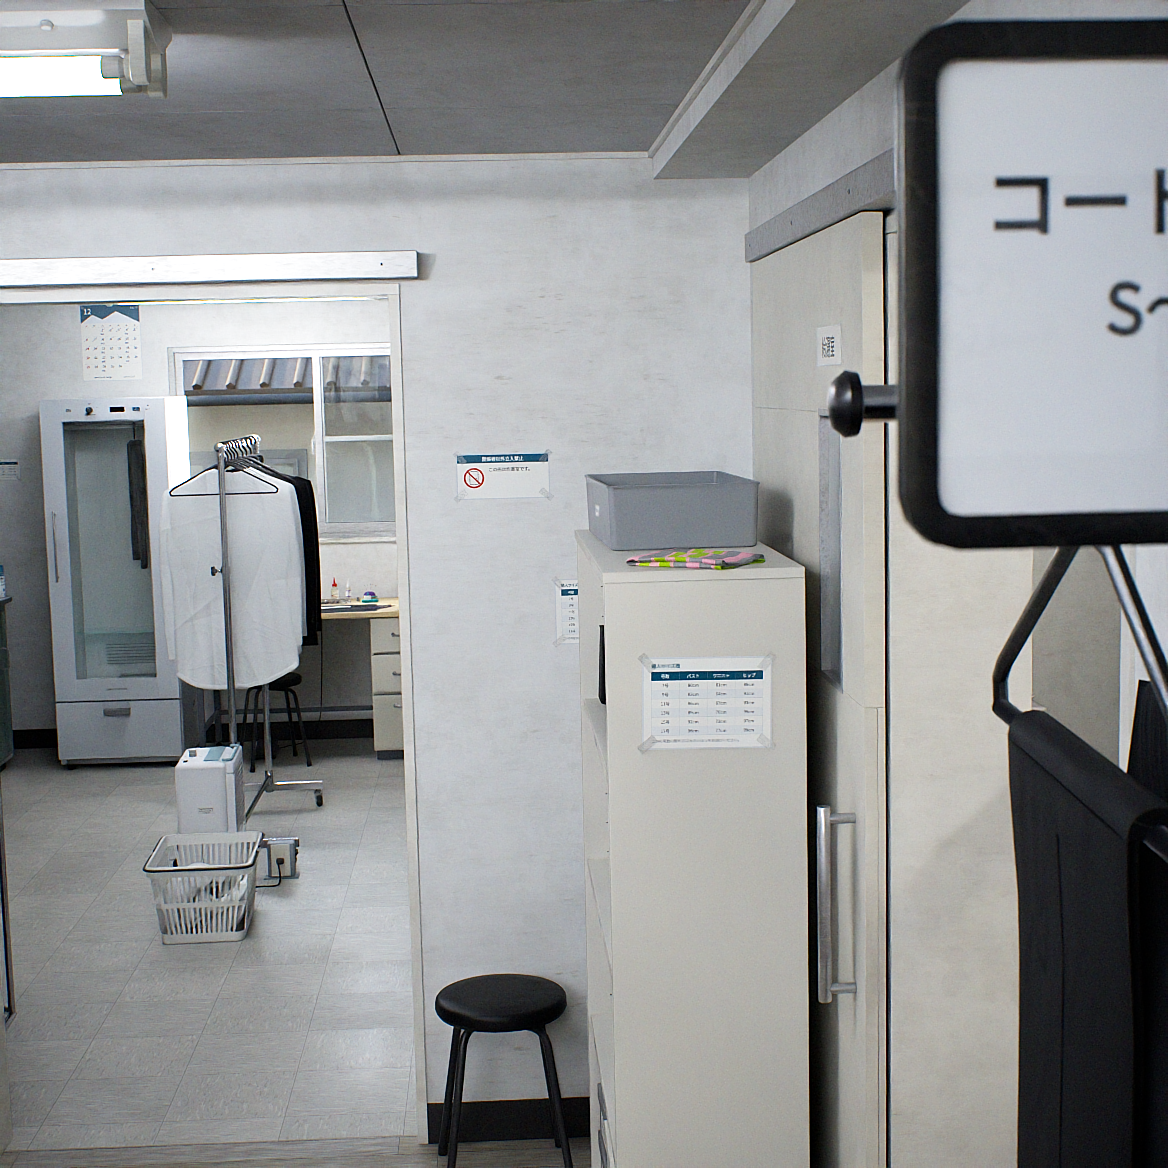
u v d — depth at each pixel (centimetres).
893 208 274.3
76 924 633.5
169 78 306.6
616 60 300.1
